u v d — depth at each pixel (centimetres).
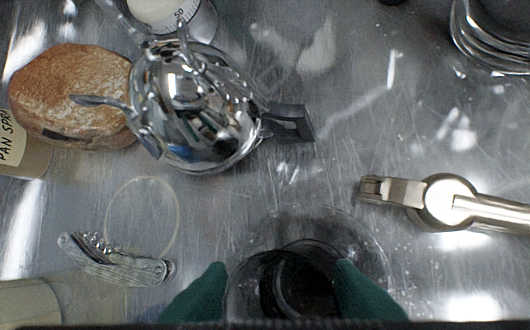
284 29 25.7
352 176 21.2
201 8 25.0
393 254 19.3
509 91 19.3
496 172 18.5
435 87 20.8
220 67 14.2
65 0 36.5
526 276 17.0
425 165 19.9
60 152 30.8
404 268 18.9
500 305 17.0
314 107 23.3
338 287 13.3
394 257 19.2
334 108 22.7
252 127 17.3
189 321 8.7
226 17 28.0
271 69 25.2
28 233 29.7
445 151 19.7
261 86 25.2
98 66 24.6
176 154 15.8
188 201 24.9
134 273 23.8
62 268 27.4
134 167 27.4
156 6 22.8
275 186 22.8
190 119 14.3
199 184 24.9
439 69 21.0
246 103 16.2
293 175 22.6
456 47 21.0
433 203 15.9
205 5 25.5
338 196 21.2
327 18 24.7
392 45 22.4
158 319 8.7
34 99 21.4
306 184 22.1
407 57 21.9
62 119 21.5
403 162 20.4
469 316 17.4
